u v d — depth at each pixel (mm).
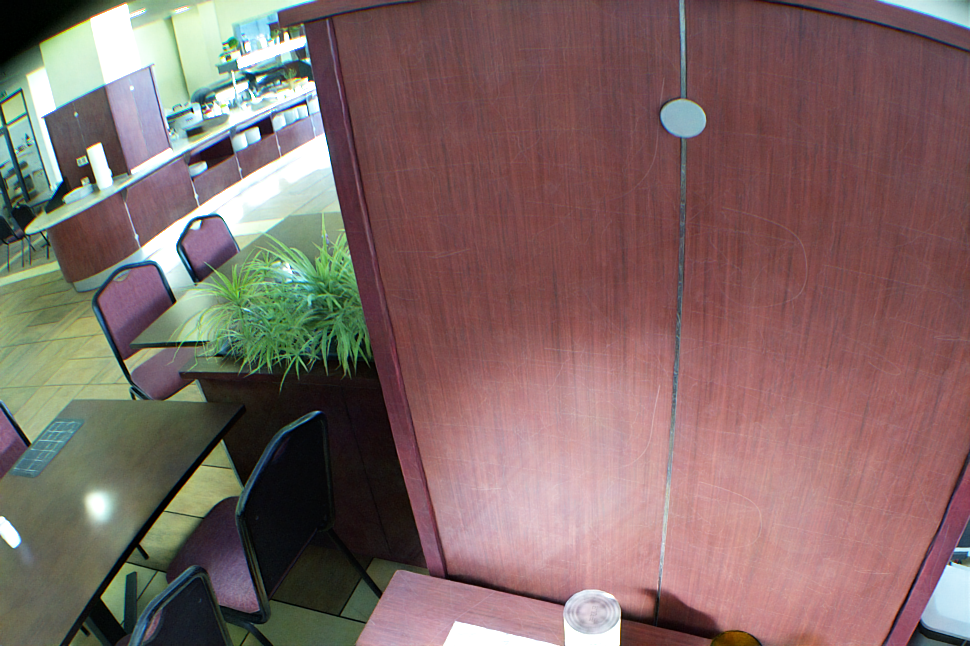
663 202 590
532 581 1151
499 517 1053
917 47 354
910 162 455
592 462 908
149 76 3924
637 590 1084
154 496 1808
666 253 637
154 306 2805
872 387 673
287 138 6005
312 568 2612
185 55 7118
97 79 3539
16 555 1749
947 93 378
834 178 503
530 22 457
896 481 757
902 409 678
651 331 722
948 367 612
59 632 1551
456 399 892
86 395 3679
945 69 359
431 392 894
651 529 971
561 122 546
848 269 576
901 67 379
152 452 1936
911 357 623
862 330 624
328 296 1711
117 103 3794
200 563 2019
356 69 531
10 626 1583
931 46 346
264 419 2129
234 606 1959
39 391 3869
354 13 470
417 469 1012
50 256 6136
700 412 788
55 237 4320
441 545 1152
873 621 955
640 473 897
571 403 841
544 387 834
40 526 1810
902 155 453
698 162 541
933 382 634
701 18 411
